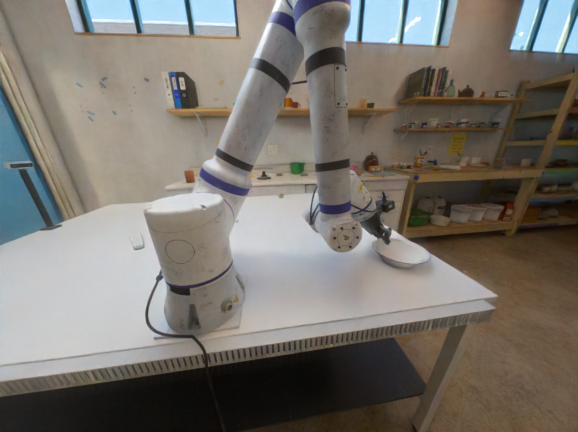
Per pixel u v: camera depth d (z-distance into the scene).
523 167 2.110
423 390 0.728
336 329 0.421
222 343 0.396
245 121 0.481
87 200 2.107
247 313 0.464
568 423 0.777
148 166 2.064
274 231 0.923
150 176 2.102
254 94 0.464
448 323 0.456
